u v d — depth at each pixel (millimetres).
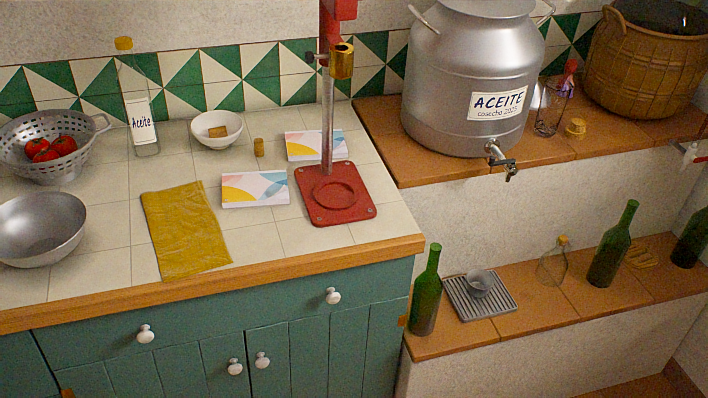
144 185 1364
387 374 1626
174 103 1544
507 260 1764
